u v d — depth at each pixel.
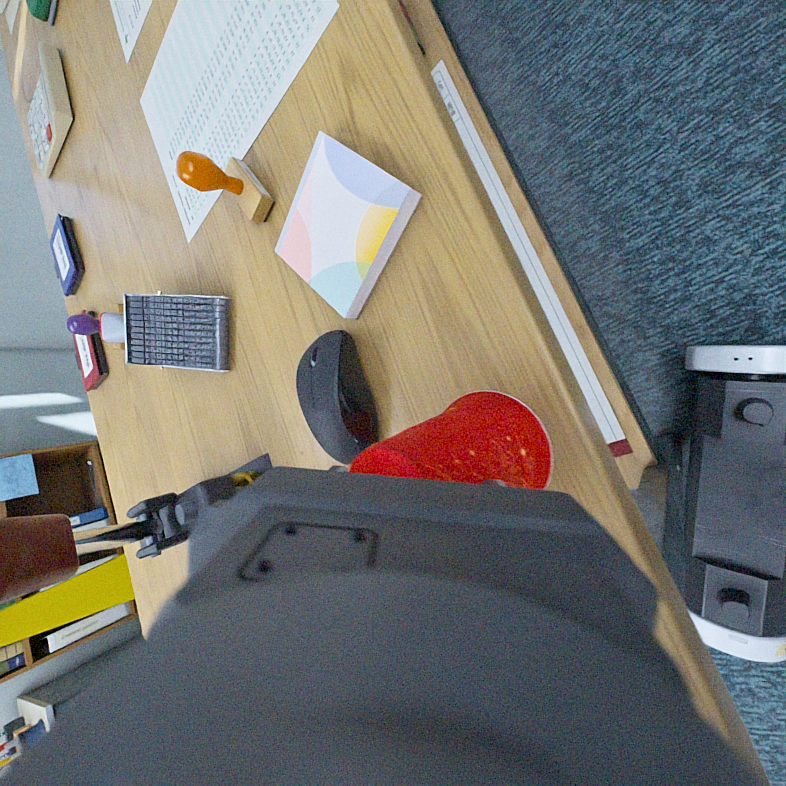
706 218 0.859
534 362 0.230
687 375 0.900
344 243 0.290
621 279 0.962
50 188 0.738
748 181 0.816
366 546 0.081
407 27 0.291
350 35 0.291
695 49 0.850
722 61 0.826
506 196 0.796
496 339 0.243
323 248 0.303
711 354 0.735
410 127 0.267
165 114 0.461
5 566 0.185
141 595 0.632
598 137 0.967
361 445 0.294
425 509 0.097
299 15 0.320
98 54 0.559
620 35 0.927
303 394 0.305
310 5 0.312
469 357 0.255
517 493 0.111
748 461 0.707
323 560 0.075
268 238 0.368
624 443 0.705
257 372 0.395
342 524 0.090
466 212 0.248
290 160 0.341
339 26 0.297
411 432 0.181
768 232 0.805
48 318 2.083
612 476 0.218
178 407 0.504
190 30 0.415
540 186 1.056
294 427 0.367
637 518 0.223
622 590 0.092
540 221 0.783
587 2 0.961
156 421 0.547
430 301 0.269
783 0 0.759
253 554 0.075
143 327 0.452
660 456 0.694
